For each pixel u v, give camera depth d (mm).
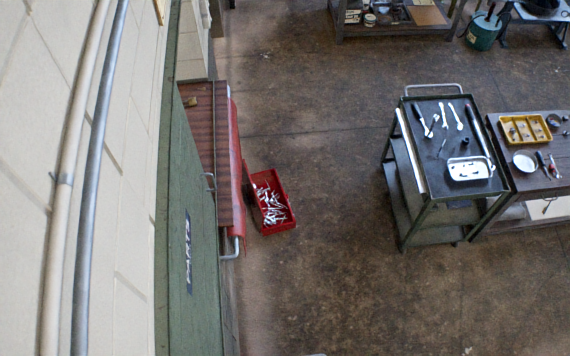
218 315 1757
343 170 3374
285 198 3139
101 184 707
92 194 566
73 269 560
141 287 862
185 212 1311
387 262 3004
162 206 1058
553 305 2800
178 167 1281
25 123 468
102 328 627
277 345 2728
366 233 3115
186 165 1410
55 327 441
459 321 2778
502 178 2353
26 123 471
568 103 3729
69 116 584
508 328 2736
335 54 3992
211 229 1862
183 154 1374
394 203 3067
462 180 2327
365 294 2893
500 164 2367
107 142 755
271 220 3171
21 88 461
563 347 2642
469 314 2800
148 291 916
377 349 2704
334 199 3252
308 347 2720
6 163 423
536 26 4273
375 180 3329
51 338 431
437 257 3014
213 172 2188
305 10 4315
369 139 3515
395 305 2850
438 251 3036
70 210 575
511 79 3863
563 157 2414
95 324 603
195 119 2353
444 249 3043
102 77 669
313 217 3181
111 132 781
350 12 3828
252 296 2894
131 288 809
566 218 2968
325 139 3517
